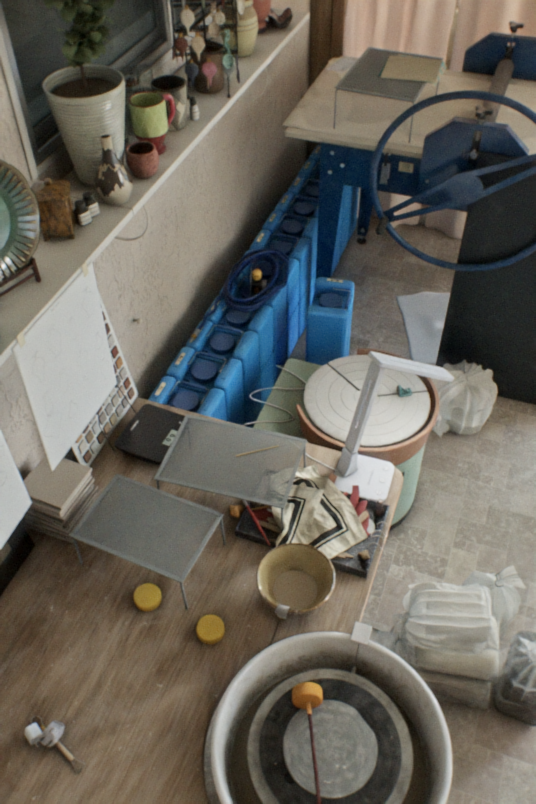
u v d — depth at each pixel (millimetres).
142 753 1649
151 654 1806
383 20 3203
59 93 1716
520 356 2904
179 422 2267
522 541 2575
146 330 2562
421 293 3503
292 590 1887
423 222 3907
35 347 1527
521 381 2969
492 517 2644
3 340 1459
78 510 2000
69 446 1760
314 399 2375
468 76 3061
